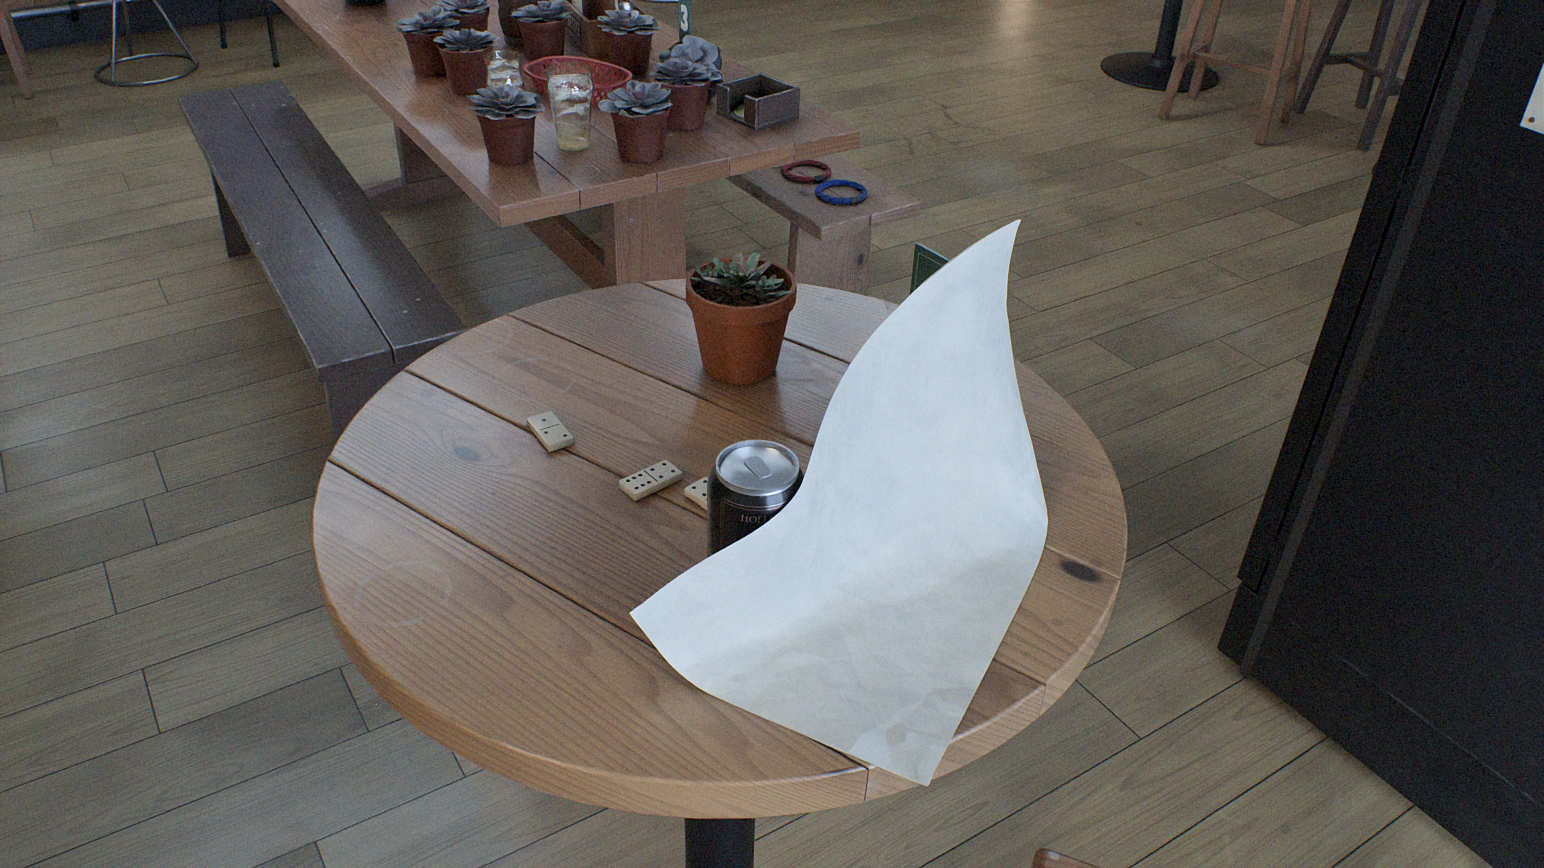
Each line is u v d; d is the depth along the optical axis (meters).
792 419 1.038
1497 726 1.777
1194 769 2.048
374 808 1.935
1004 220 3.877
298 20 3.057
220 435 2.777
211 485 2.621
